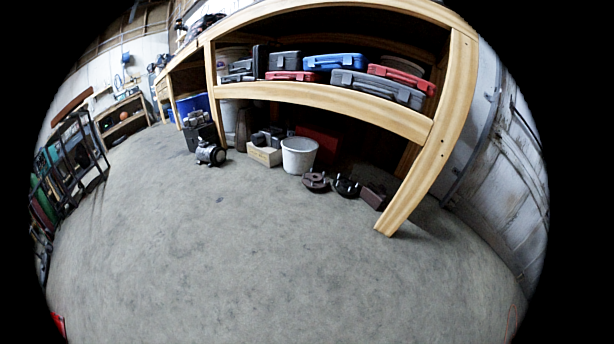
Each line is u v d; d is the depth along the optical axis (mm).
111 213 592
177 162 970
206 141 946
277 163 926
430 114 537
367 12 195
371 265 506
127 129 1948
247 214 653
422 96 261
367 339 326
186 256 496
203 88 1498
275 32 611
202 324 342
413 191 413
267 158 859
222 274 467
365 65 351
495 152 290
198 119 835
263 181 813
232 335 335
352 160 1036
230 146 1121
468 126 398
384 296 421
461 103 158
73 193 727
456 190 607
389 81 302
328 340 336
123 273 383
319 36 587
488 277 343
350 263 514
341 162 1000
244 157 993
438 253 520
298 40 676
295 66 469
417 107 294
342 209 696
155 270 433
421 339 279
